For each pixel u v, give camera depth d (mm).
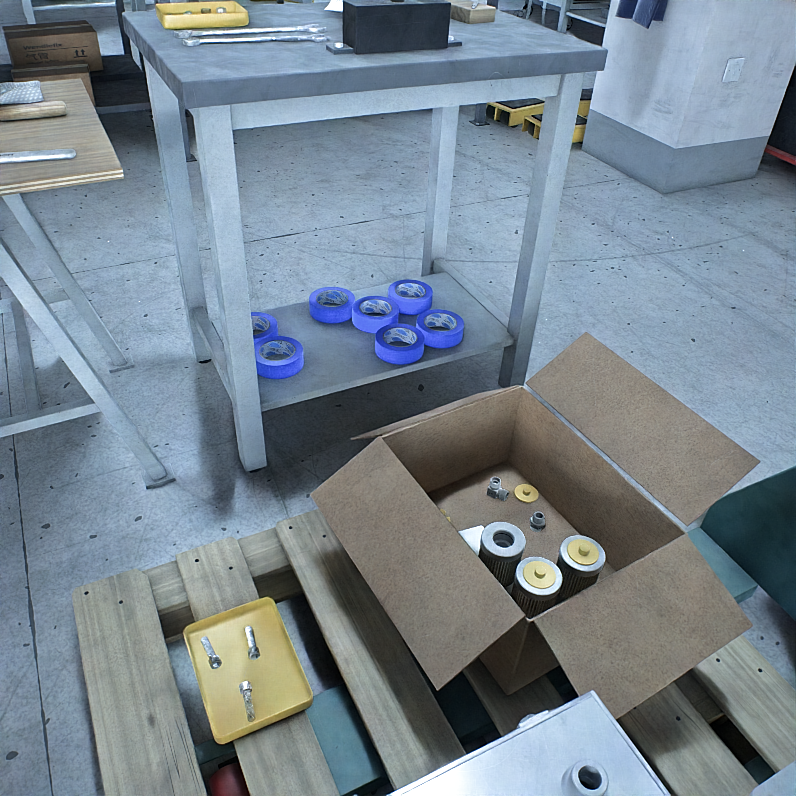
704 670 1103
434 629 970
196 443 1631
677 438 1146
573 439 1243
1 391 1744
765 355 2032
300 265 2319
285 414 1727
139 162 2967
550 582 994
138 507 1470
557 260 2433
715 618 987
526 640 963
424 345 1674
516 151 3278
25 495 1480
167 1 2613
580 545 1037
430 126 3504
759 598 1360
